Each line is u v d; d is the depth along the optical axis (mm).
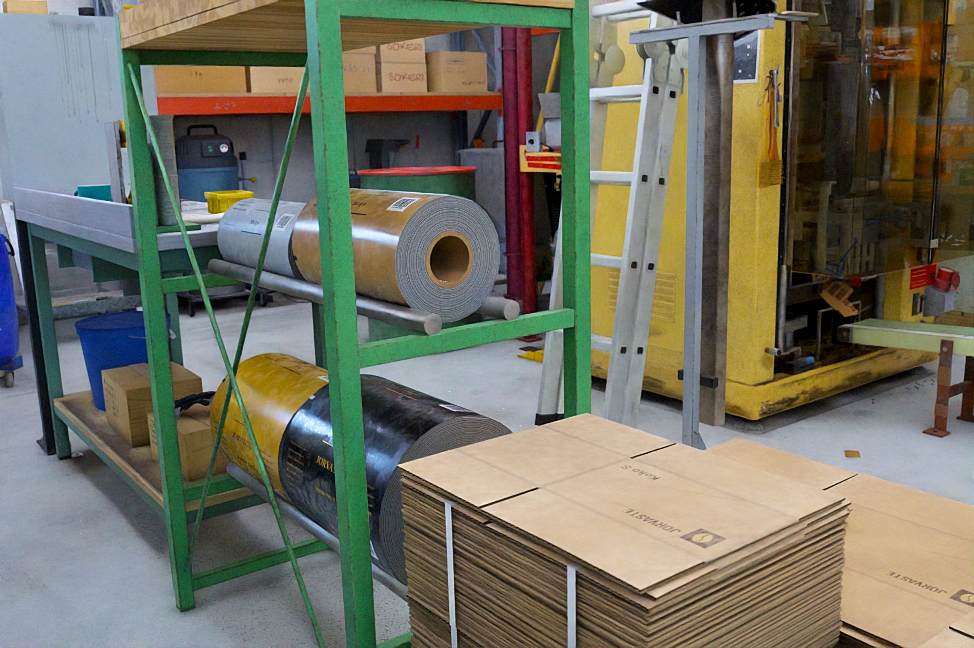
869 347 3718
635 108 3453
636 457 1190
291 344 4829
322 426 1654
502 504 1055
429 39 6970
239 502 2279
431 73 6488
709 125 2669
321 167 1245
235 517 2658
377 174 4405
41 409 3188
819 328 3491
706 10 2595
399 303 1454
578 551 930
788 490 1068
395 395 1648
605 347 3086
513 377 4071
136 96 1899
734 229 3174
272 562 2258
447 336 1404
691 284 2711
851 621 1092
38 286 3040
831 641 1067
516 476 1137
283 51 2054
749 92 3042
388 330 4566
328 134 1231
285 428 1786
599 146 3283
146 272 1966
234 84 5523
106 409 2813
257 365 2043
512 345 4670
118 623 2087
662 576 874
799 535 989
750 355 3199
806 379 3371
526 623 1010
